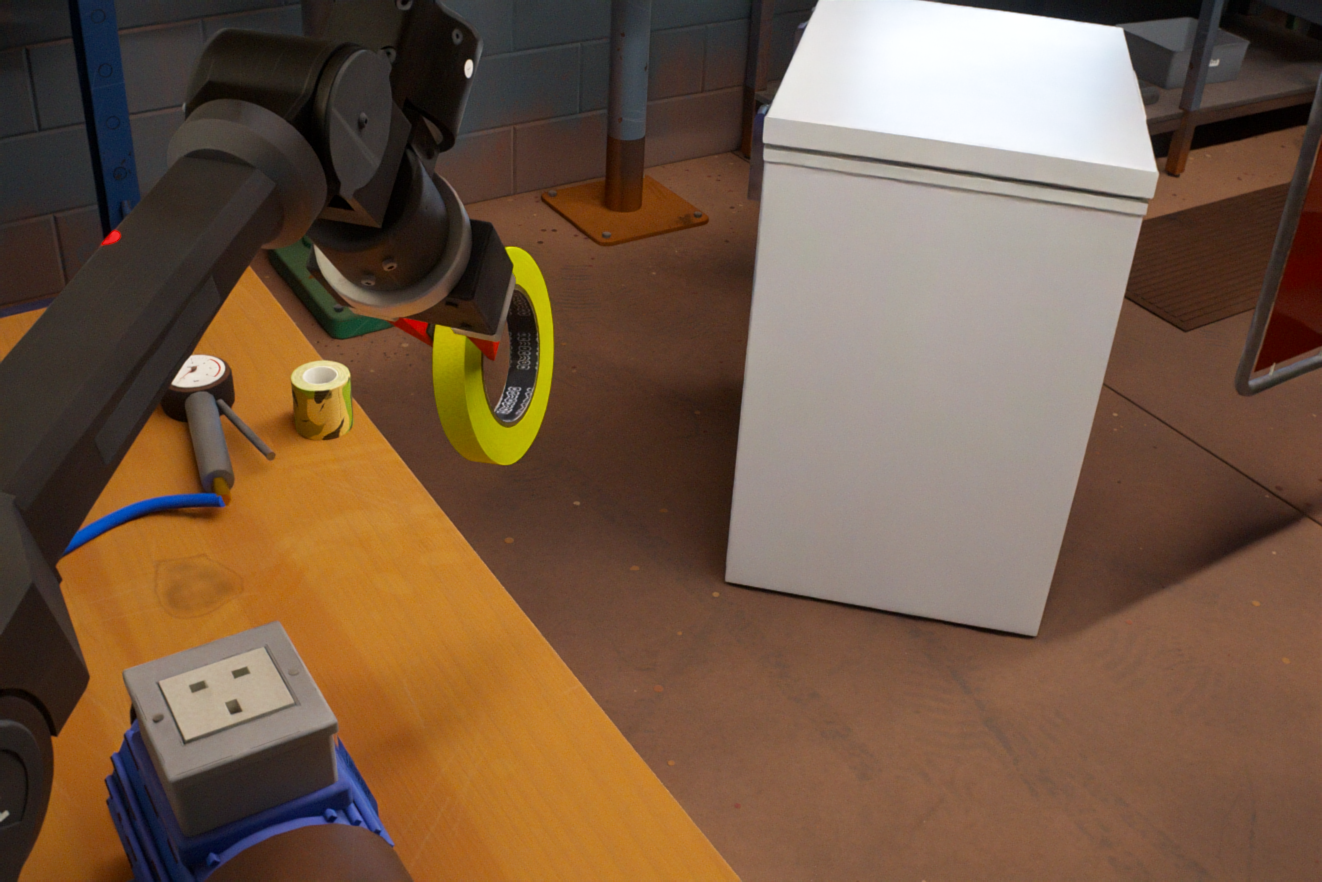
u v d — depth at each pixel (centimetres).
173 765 64.5
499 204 374.2
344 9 55.1
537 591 241.2
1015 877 192.6
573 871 83.0
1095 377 206.9
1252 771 210.7
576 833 85.5
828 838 197.8
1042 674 228.3
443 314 65.7
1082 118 204.0
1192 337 329.5
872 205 201.2
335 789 69.7
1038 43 234.6
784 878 191.5
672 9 376.5
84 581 103.1
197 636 98.8
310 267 63.4
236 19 314.5
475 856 83.6
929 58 223.8
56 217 314.4
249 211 45.0
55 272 320.6
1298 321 208.8
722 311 328.9
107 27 264.0
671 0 374.9
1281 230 193.5
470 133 363.1
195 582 103.7
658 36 378.5
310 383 118.5
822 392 219.4
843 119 197.8
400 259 58.0
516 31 354.9
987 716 219.7
